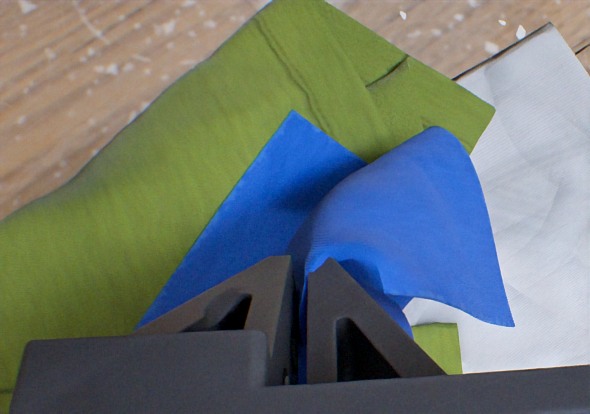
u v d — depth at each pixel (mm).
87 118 250
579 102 295
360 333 128
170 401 85
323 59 260
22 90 245
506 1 295
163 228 229
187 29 262
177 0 262
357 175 186
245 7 268
